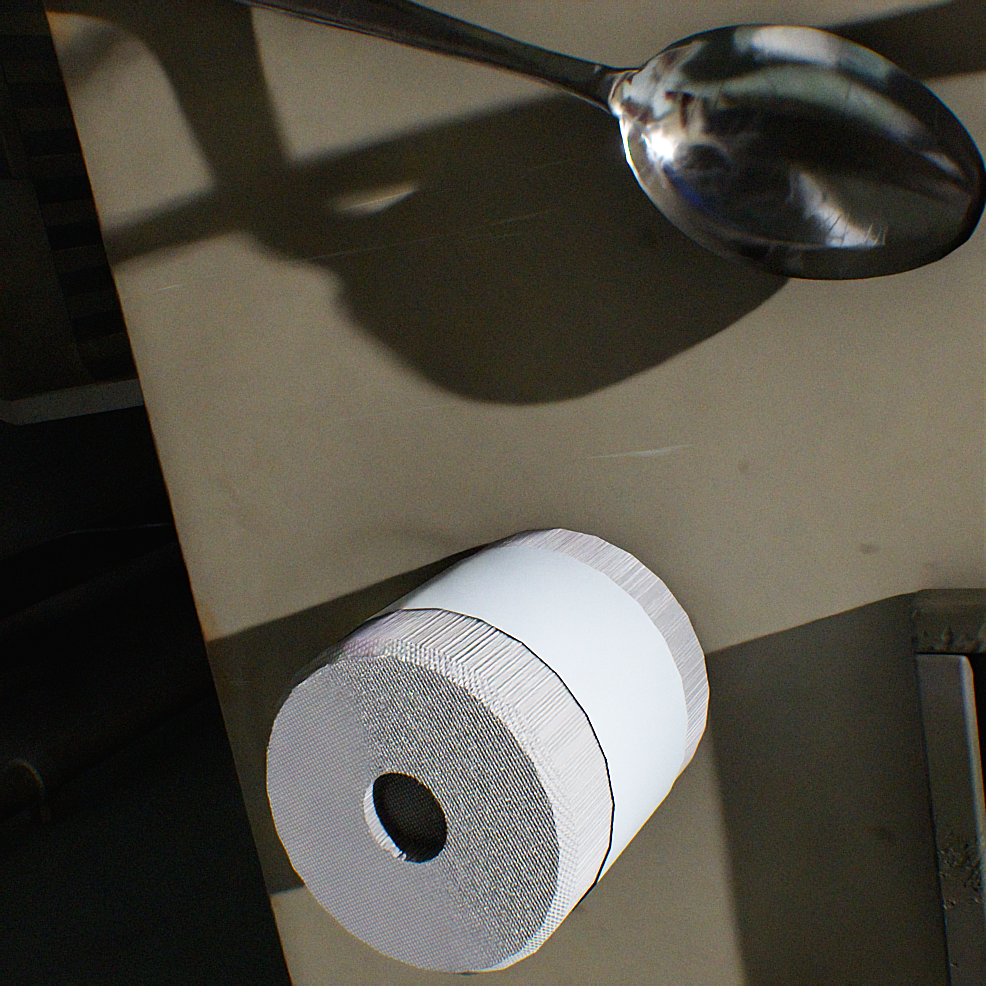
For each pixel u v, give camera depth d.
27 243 0.796
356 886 0.179
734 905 0.212
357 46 0.202
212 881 0.583
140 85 0.222
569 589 0.186
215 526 0.240
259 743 0.249
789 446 0.188
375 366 0.216
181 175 0.223
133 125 0.225
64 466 0.974
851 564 0.189
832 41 0.167
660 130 0.177
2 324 0.776
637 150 0.176
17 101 0.961
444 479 0.216
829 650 0.194
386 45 0.200
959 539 0.181
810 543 0.191
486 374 0.207
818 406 0.185
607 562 0.197
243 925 0.538
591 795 0.167
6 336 0.778
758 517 0.193
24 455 0.942
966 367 0.175
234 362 0.229
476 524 0.215
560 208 0.194
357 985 0.255
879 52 0.170
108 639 1.027
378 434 0.219
